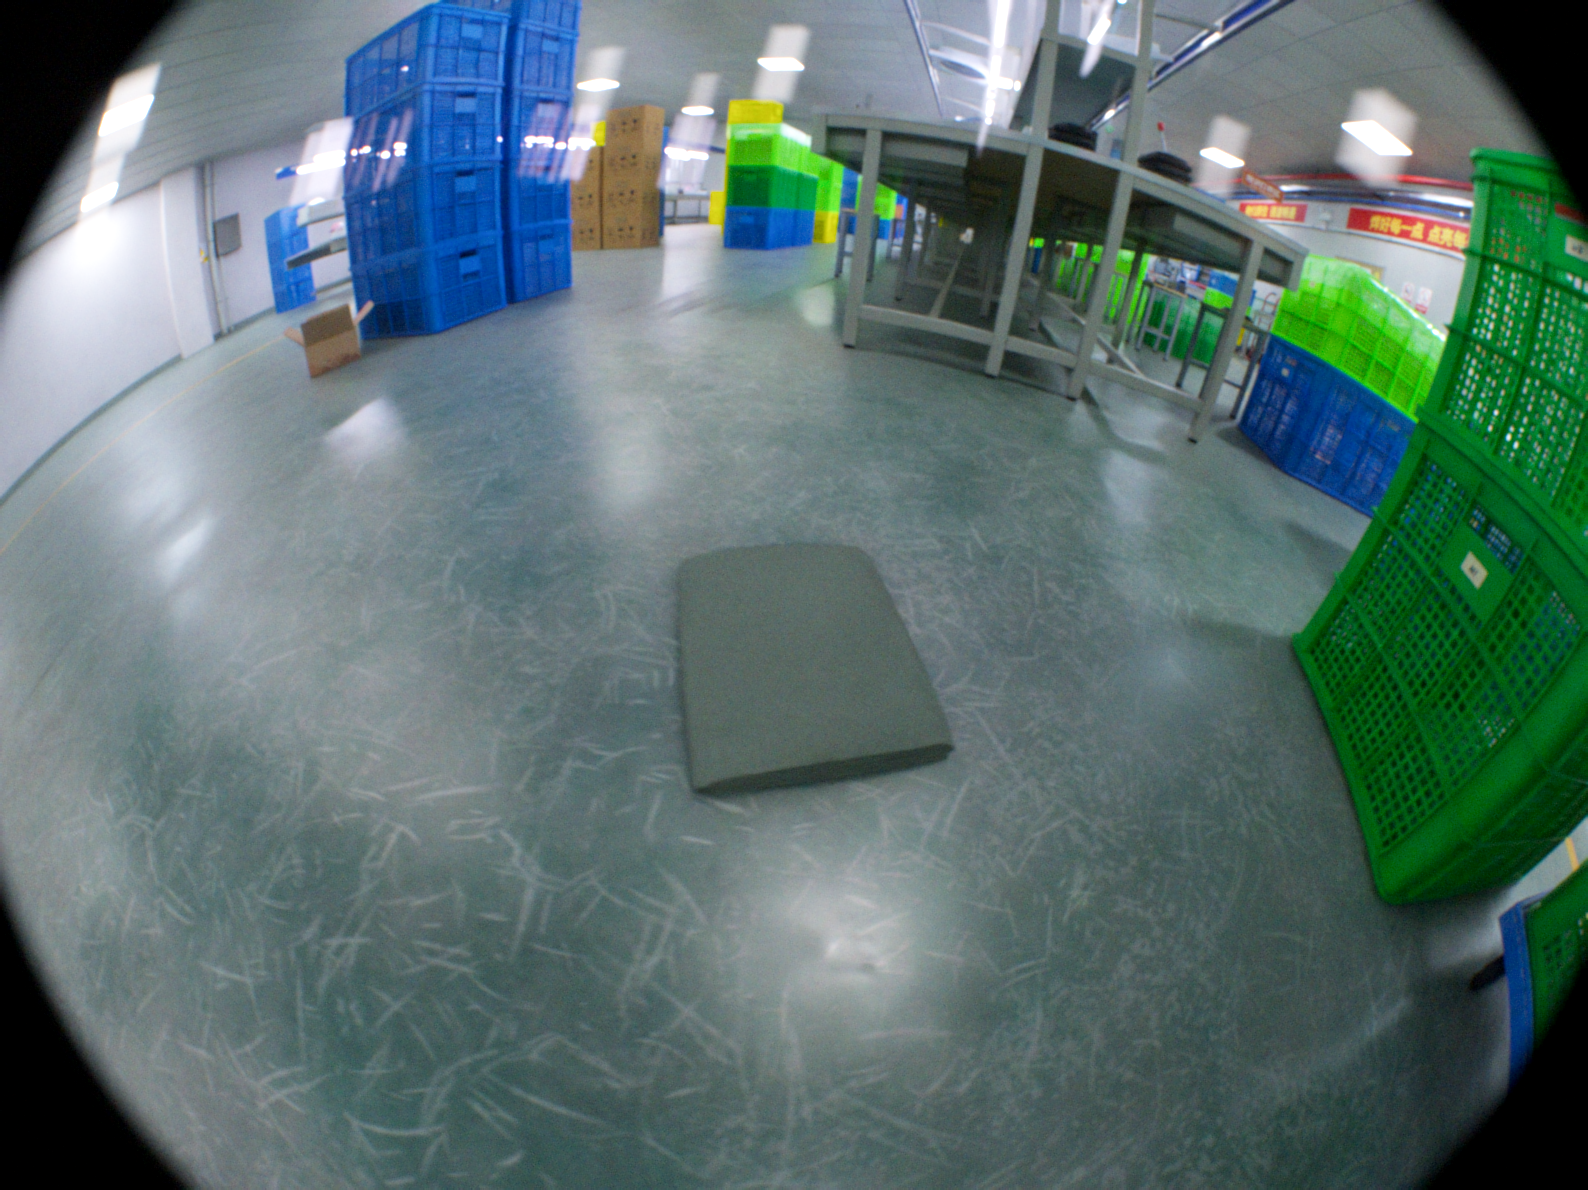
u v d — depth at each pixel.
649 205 4.195
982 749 0.485
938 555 0.722
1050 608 0.657
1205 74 2.471
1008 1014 0.293
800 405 1.104
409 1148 0.145
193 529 0.619
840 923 0.351
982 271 3.145
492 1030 0.244
